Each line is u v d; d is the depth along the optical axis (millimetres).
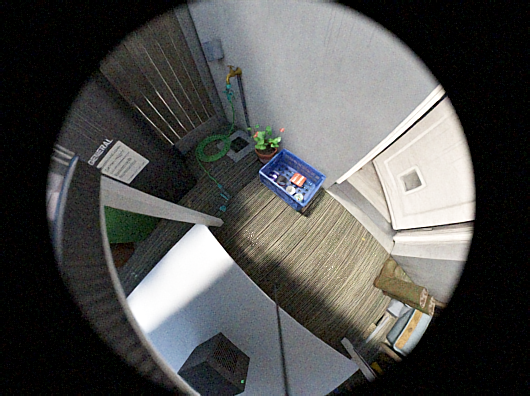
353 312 534
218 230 826
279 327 135
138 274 712
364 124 327
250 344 371
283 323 405
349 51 173
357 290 587
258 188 895
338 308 564
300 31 195
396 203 659
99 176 102
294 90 432
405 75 119
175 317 422
